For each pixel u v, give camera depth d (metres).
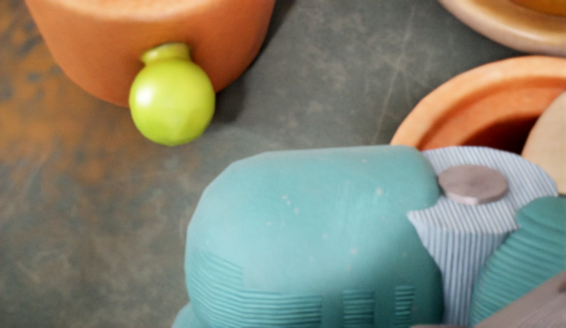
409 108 0.252
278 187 0.099
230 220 0.098
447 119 0.199
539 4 0.249
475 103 0.201
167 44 0.220
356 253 0.097
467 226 0.096
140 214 0.237
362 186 0.099
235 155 0.245
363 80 0.255
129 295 0.228
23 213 0.236
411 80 0.255
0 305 0.226
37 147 0.244
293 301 0.096
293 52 0.258
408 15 0.264
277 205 0.098
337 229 0.097
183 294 0.228
